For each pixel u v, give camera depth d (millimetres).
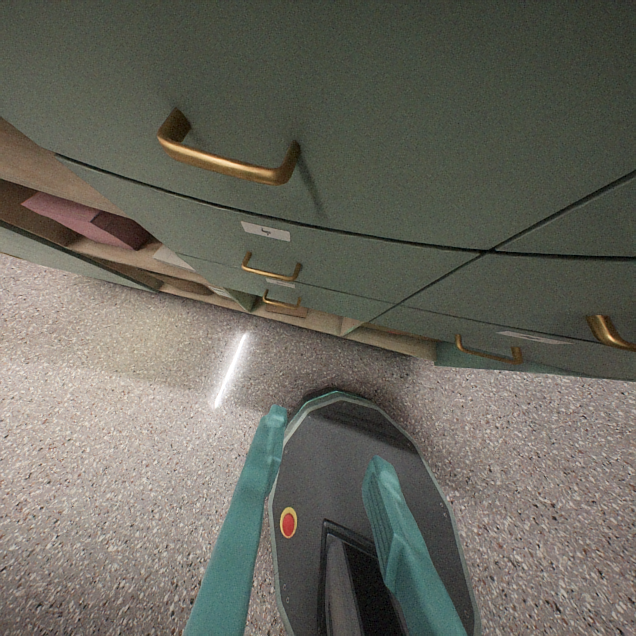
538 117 104
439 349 734
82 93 154
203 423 749
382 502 102
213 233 255
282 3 93
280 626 591
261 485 84
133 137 166
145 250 596
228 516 71
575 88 98
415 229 164
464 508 666
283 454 495
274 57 103
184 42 111
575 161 117
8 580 652
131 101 144
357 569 394
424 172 125
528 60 93
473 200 136
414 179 130
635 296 199
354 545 429
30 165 324
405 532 95
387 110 106
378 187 139
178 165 173
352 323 583
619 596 638
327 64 99
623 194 129
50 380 830
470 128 107
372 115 108
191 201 210
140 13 111
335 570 389
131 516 668
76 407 789
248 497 77
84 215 497
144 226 297
